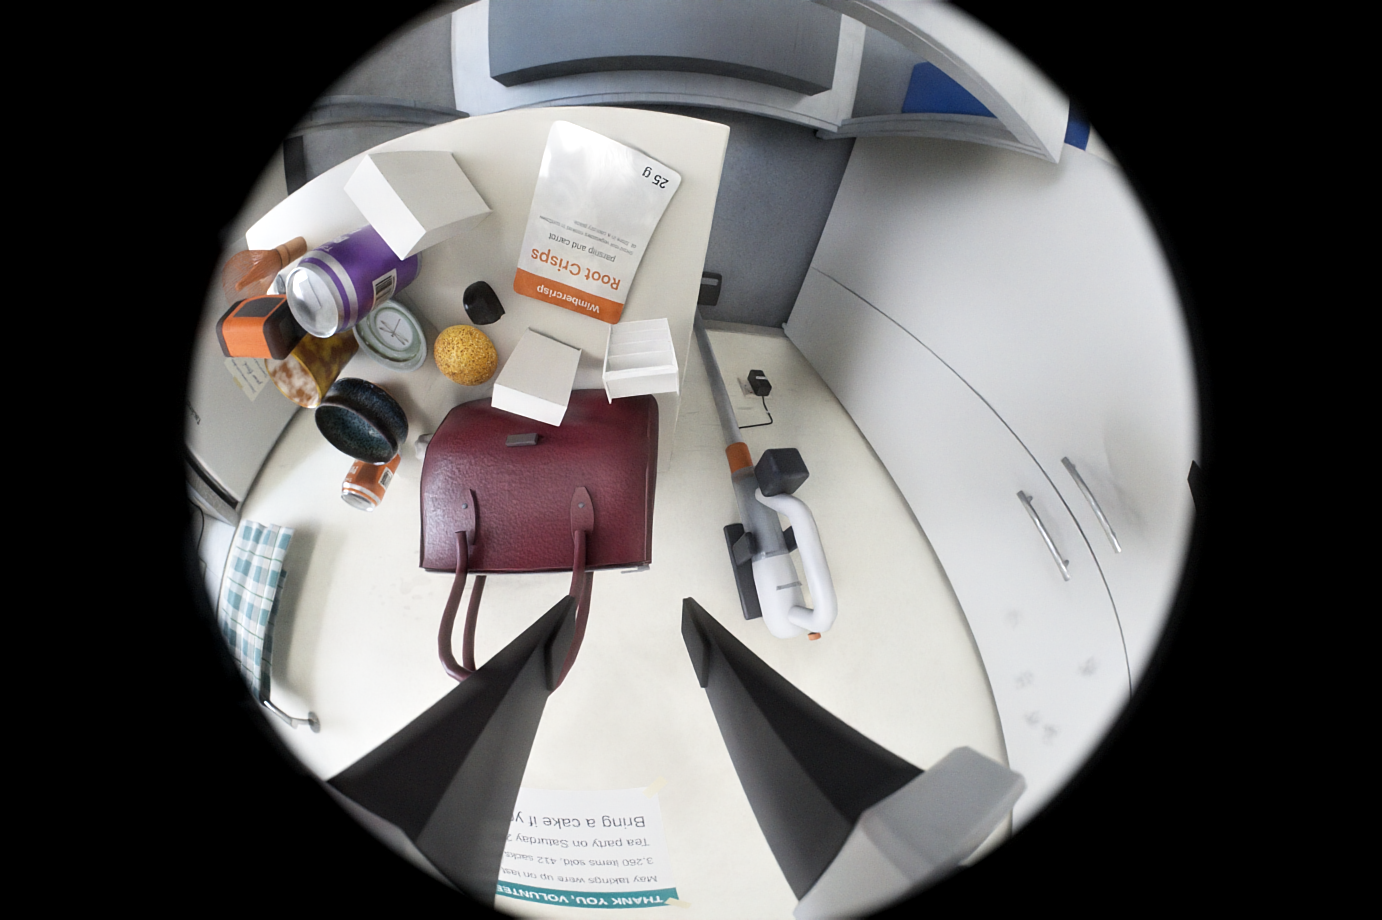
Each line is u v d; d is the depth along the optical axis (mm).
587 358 287
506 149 122
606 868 101
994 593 313
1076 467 201
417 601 274
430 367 243
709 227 203
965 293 365
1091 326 156
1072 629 153
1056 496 232
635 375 203
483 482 223
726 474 538
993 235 276
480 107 283
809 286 854
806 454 615
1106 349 139
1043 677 167
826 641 347
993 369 338
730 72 317
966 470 401
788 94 372
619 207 169
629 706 262
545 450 245
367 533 304
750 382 744
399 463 317
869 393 649
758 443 613
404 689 189
